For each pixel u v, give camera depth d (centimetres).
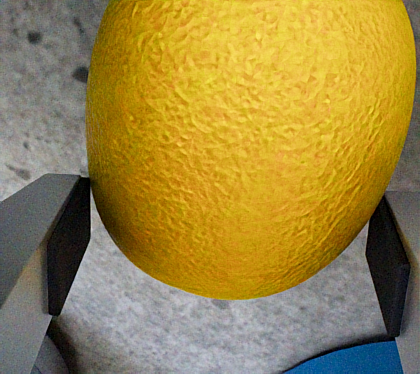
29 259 13.1
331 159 12.9
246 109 12.5
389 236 14.5
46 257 14.3
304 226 13.6
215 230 13.6
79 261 16.3
